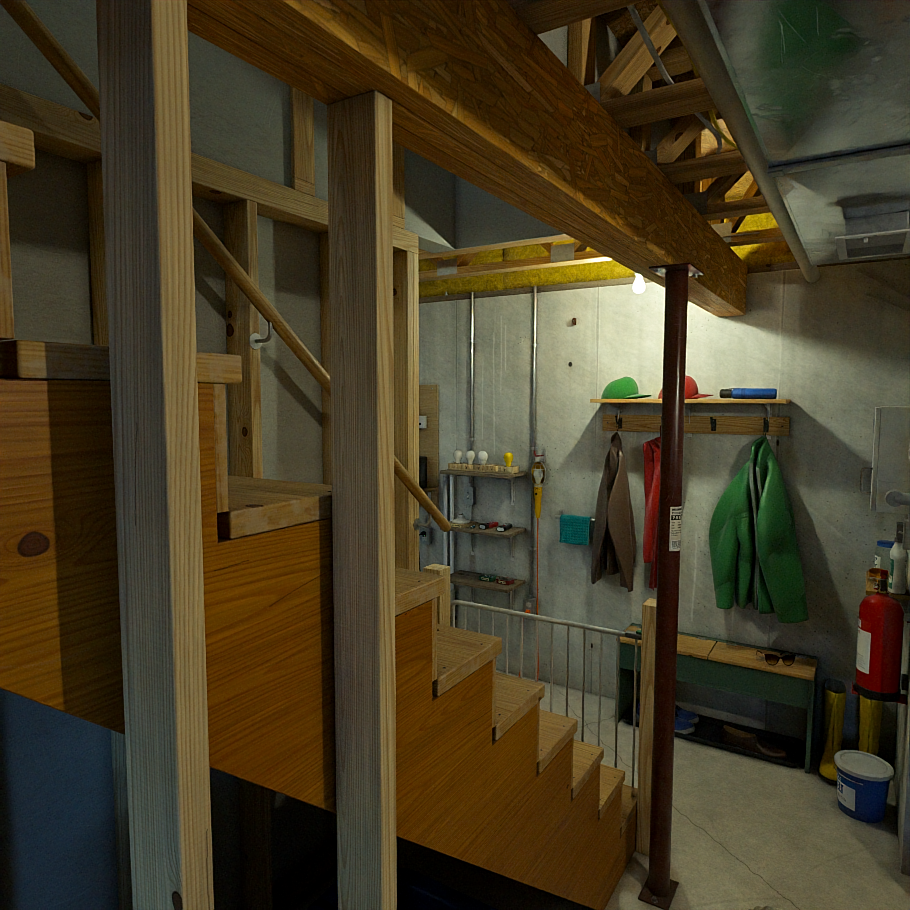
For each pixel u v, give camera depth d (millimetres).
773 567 3013
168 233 604
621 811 2307
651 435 3515
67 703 659
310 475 2309
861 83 942
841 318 3016
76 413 654
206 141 1789
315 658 960
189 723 647
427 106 925
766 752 3100
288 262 2178
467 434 4126
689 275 2160
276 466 2174
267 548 873
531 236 2677
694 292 2544
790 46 851
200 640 654
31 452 620
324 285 2294
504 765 1502
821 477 3103
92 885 1702
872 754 2925
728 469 3321
